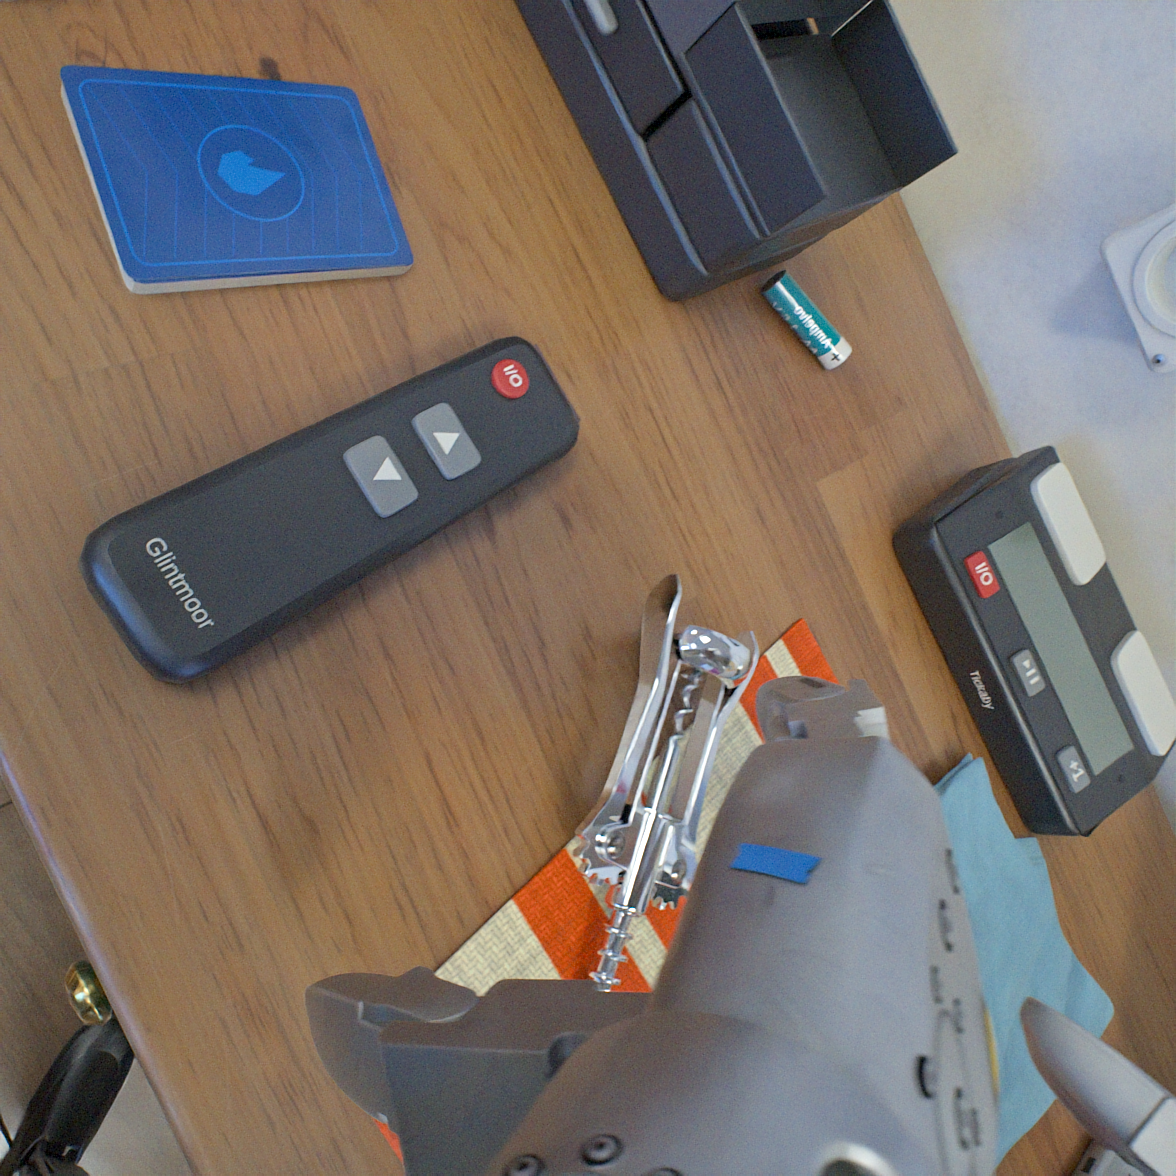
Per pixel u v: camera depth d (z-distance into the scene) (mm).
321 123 281
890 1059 115
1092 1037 205
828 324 396
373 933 242
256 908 227
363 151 288
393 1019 167
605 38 325
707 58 301
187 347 249
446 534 282
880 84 358
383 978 184
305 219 271
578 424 322
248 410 255
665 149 328
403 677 263
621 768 274
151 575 213
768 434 379
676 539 336
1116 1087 198
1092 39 406
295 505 237
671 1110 94
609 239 351
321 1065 228
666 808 304
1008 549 400
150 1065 208
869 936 125
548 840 278
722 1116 93
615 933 268
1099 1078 200
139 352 241
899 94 354
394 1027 159
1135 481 460
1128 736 412
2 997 897
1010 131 445
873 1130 98
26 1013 904
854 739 171
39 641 214
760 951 126
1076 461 478
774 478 375
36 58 243
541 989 162
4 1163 864
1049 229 447
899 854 141
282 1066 223
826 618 374
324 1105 226
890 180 365
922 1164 98
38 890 932
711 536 347
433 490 261
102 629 222
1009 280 470
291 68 287
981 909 363
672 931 294
